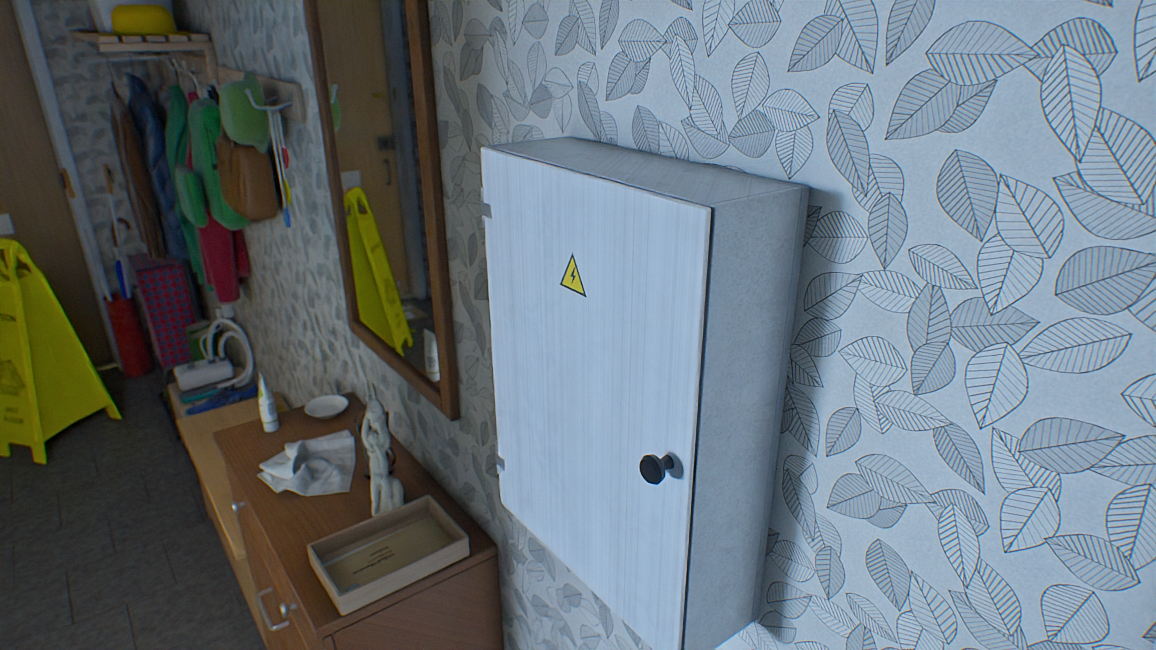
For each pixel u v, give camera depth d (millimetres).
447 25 1098
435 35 1136
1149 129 438
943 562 625
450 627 1418
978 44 504
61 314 3195
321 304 2061
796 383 710
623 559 803
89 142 3607
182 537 2724
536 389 873
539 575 1303
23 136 3525
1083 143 467
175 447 3294
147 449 3277
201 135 2184
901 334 605
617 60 808
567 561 915
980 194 527
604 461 787
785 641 813
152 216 3026
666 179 670
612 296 703
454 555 1371
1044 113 481
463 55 1081
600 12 812
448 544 1361
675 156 771
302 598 1296
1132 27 433
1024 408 538
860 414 658
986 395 559
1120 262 467
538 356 849
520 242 820
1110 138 455
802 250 666
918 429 614
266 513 1517
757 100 667
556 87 912
